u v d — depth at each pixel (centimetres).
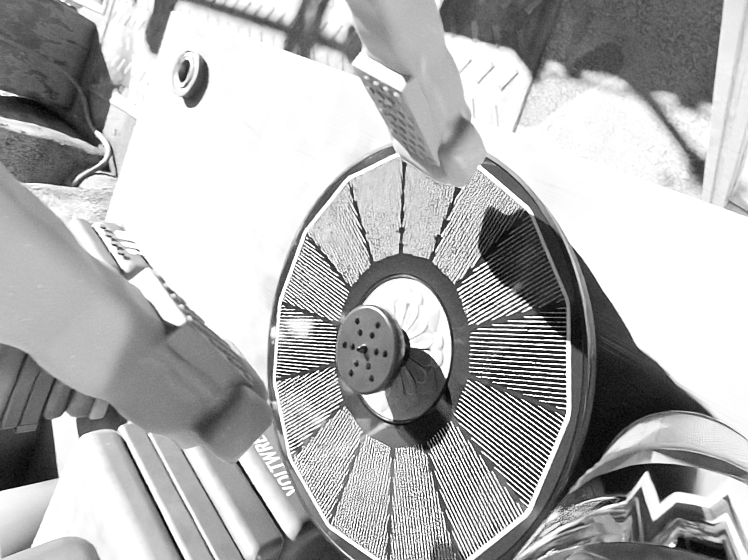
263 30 170.1
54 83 231.2
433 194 18.9
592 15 110.3
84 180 199.0
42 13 218.6
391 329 16.5
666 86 100.3
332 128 27.1
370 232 20.2
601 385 18.2
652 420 15.8
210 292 30.7
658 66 101.6
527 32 117.7
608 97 106.1
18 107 234.1
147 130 37.0
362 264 20.2
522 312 16.5
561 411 15.4
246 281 29.1
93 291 8.1
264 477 22.3
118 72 219.7
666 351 17.3
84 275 7.9
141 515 17.8
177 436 11.0
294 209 27.8
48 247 7.3
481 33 124.3
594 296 18.8
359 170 21.0
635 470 8.7
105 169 214.9
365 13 10.9
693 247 17.3
